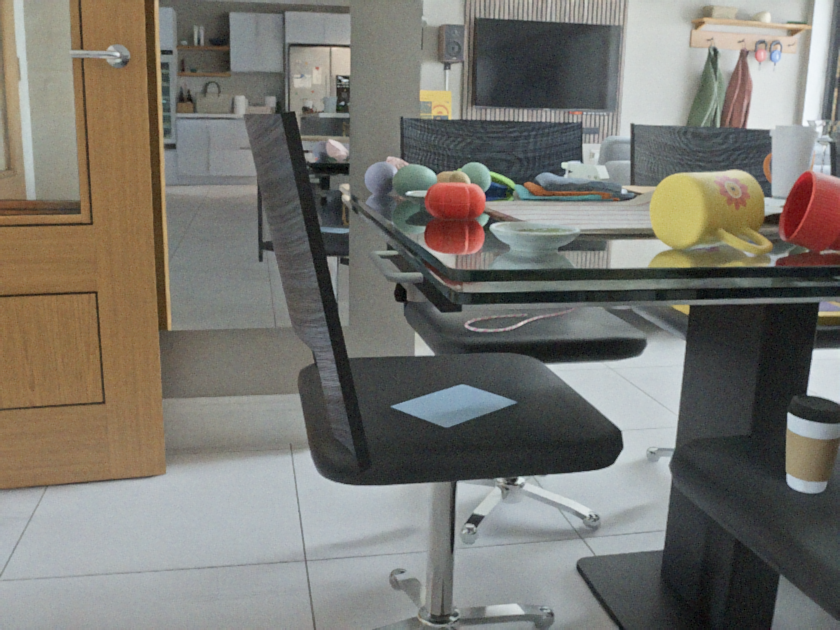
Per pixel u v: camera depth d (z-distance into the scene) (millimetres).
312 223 978
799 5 7106
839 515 912
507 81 6662
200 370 2220
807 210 892
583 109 6838
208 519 1852
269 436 2282
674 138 2151
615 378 2952
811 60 7151
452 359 1491
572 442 1125
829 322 1811
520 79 6679
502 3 6585
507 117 6810
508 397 1292
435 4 6516
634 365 3116
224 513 1882
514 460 1103
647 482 2095
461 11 6567
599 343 1661
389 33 2111
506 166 2036
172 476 2068
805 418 943
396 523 1857
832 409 948
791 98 7295
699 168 2171
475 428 1159
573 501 1882
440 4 6523
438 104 6674
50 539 1739
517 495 1916
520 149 2039
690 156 2165
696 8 6933
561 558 1720
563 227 918
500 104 6695
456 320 1781
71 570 1622
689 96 7104
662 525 1869
